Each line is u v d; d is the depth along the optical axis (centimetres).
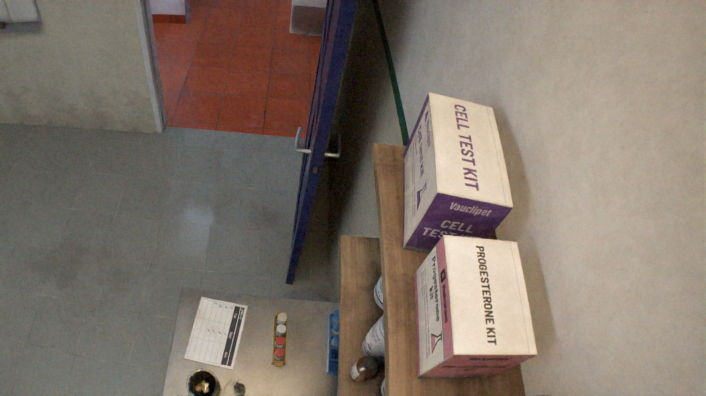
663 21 32.8
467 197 48.1
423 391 46.5
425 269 52.4
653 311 31.1
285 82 335.7
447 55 87.7
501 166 51.3
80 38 236.2
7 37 236.6
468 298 43.0
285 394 112.6
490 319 41.3
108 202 259.7
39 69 257.0
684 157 30.0
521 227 54.1
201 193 266.5
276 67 347.5
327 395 112.4
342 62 114.3
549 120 48.8
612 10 37.9
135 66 251.1
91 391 188.0
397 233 61.1
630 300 33.1
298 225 181.5
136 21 225.3
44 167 275.3
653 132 32.6
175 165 279.8
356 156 188.2
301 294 187.1
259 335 123.8
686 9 31.4
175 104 316.2
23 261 230.6
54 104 282.0
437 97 59.3
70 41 238.2
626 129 35.3
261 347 121.4
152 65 253.8
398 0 129.9
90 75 259.0
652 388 30.9
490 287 43.8
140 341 206.8
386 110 140.9
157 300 221.7
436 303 46.6
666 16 32.6
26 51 245.3
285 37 376.1
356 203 178.7
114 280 227.5
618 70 36.7
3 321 206.2
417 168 59.6
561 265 43.6
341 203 216.5
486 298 42.9
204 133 298.4
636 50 34.8
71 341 203.5
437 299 46.5
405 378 47.7
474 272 45.0
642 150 33.4
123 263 234.3
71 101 278.6
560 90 46.4
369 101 169.2
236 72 341.7
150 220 252.9
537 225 50.0
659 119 32.1
